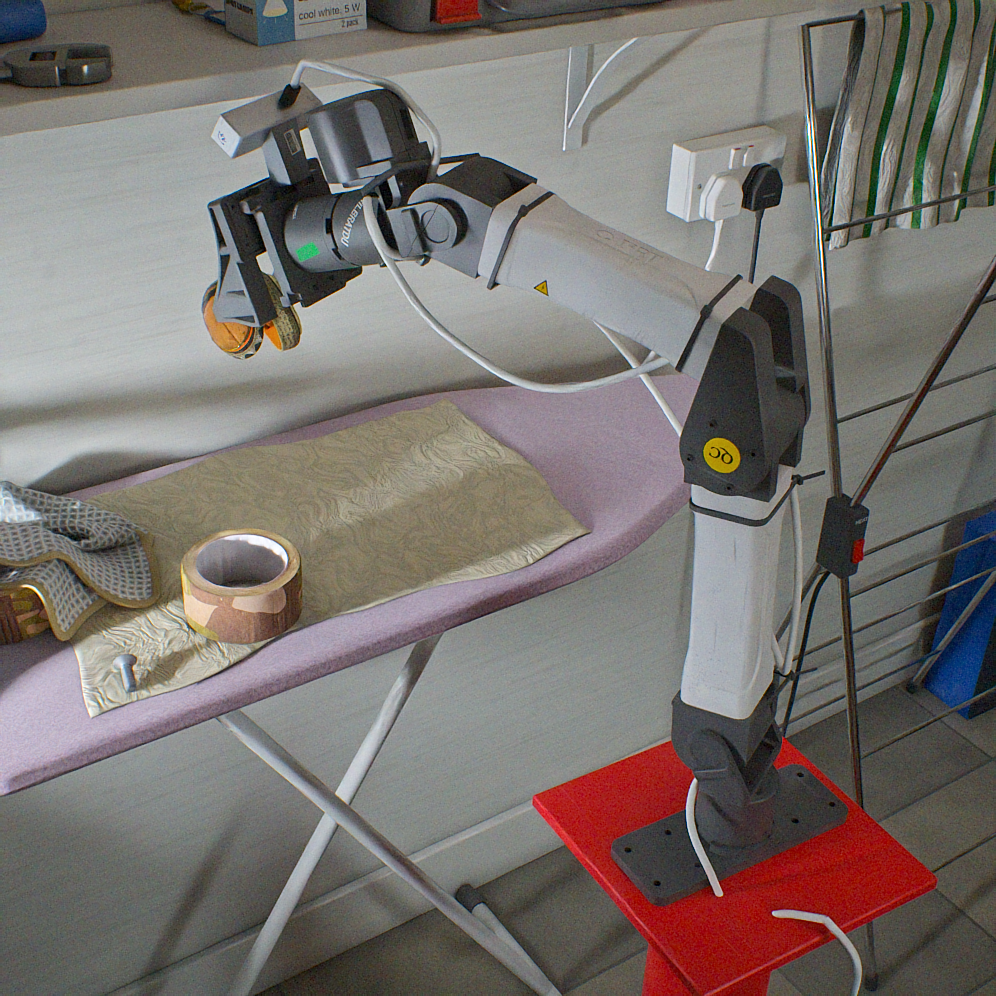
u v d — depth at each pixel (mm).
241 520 1400
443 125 1507
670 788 1240
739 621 1058
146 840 1757
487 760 2061
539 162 1601
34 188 1294
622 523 1422
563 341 1752
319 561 1347
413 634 1287
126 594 1283
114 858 1742
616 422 1589
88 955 1796
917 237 2044
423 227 1011
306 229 1089
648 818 1209
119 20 1221
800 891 1148
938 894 2193
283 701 1776
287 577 1237
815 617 2371
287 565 1250
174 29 1204
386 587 1317
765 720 1132
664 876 1143
